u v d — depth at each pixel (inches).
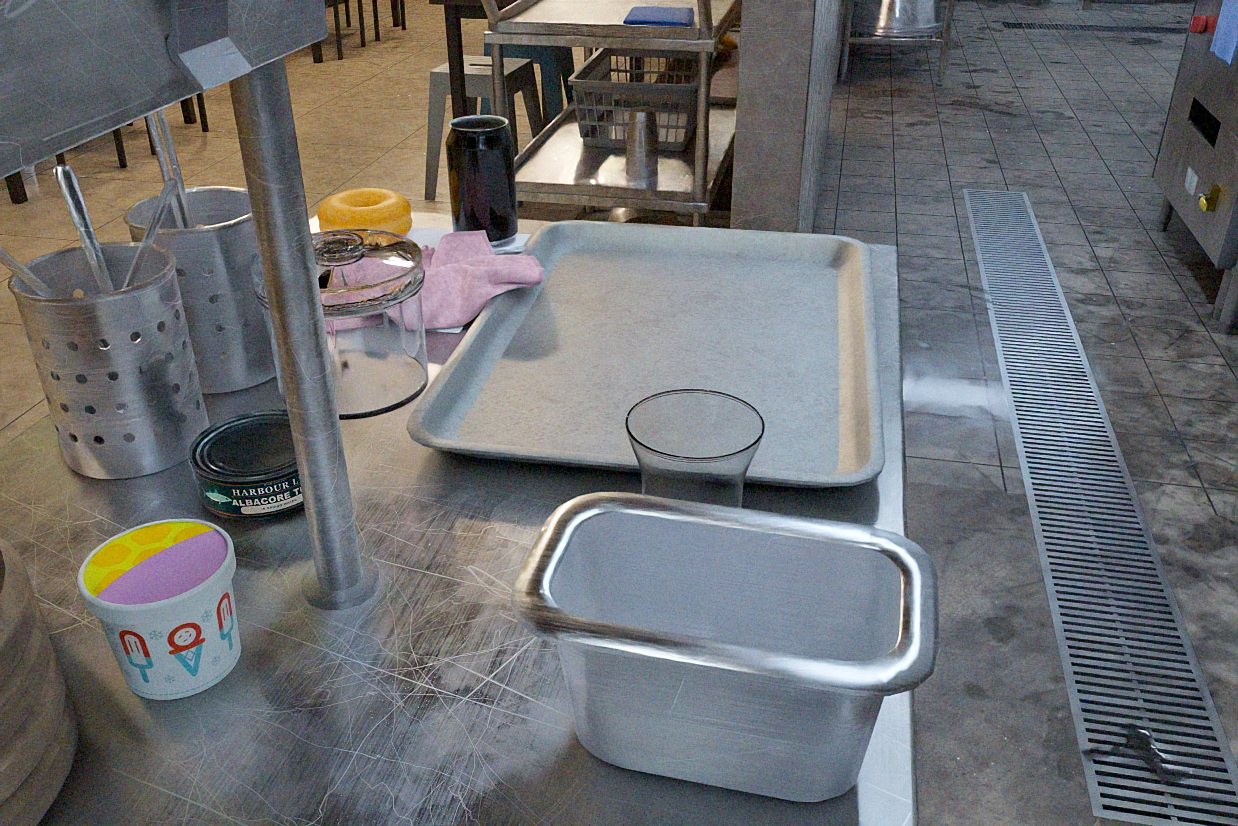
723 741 18.05
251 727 20.46
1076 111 191.29
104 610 19.71
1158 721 65.42
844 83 210.66
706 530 19.58
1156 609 74.12
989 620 73.22
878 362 33.57
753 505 26.82
